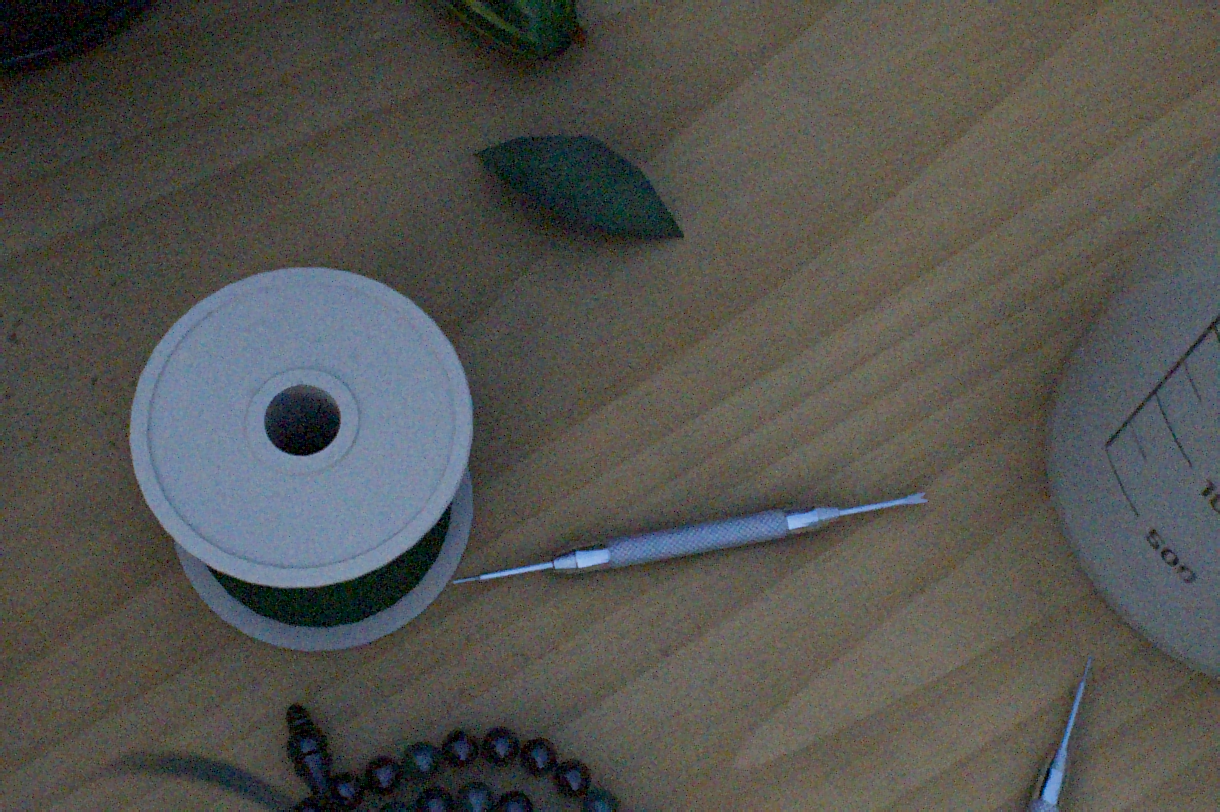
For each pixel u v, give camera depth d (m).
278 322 0.432
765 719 0.469
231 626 0.468
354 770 0.457
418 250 0.511
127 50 0.528
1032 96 0.545
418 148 0.523
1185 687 0.481
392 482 0.419
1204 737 0.476
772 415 0.501
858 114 0.538
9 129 0.516
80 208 0.508
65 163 0.513
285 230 0.511
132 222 0.508
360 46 0.534
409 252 0.511
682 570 0.482
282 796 0.452
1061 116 0.543
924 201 0.529
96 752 0.454
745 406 0.501
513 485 0.488
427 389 0.428
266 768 0.455
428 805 0.445
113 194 0.511
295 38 0.534
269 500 0.415
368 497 0.417
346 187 0.517
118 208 0.509
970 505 0.495
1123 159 0.539
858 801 0.463
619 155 0.511
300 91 0.527
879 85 0.543
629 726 0.466
